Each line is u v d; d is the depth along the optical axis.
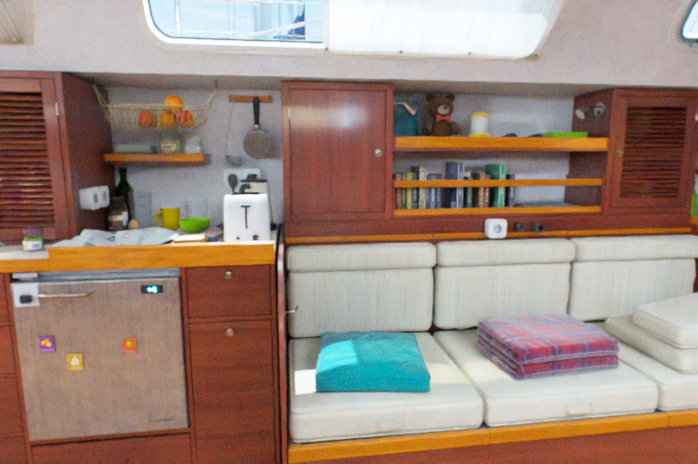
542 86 1.929
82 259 1.388
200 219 1.871
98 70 1.594
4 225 1.566
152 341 1.462
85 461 1.507
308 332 1.831
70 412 1.460
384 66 1.713
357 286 1.823
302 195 1.829
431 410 1.395
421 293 1.872
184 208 2.041
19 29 1.483
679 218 2.090
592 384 1.499
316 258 1.770
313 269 1.779
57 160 1.556
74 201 1.591
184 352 1.501
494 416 1.429
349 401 1.391
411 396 1.422
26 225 1.574
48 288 1.391
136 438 1.524
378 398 1.408
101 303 1.420
